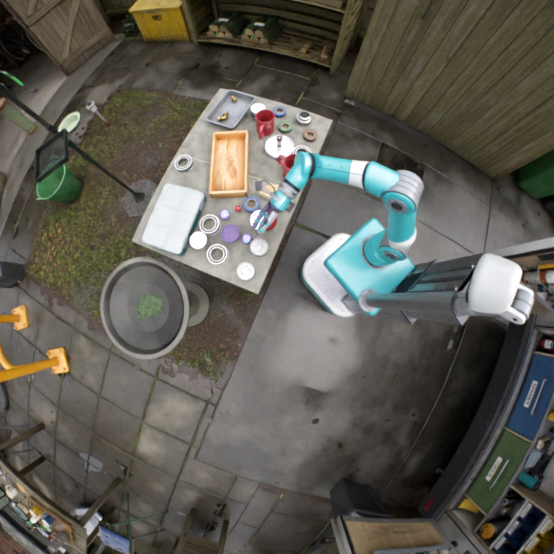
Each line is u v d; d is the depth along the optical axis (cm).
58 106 184.6
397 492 163.2
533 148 112.3
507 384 118.8
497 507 79.7
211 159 91.2
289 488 164.3
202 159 96.6
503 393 118.8
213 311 172.7
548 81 59.6
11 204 177.5
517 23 43.0
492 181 180.4
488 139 137.7
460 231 177.0
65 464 162.4
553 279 62.5
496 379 130.7
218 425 167.7
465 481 112.3
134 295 109.2
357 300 93.5
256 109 91.2
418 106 150.3
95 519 142.8
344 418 168.3
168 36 180.6
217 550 123.5
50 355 166.3
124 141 180.0
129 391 168.6
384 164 179.8
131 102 182.8
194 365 170.0
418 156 180.6
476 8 51.6
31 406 165.8
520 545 50.6
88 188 178.2
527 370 115.8
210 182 90.6
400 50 109.2
